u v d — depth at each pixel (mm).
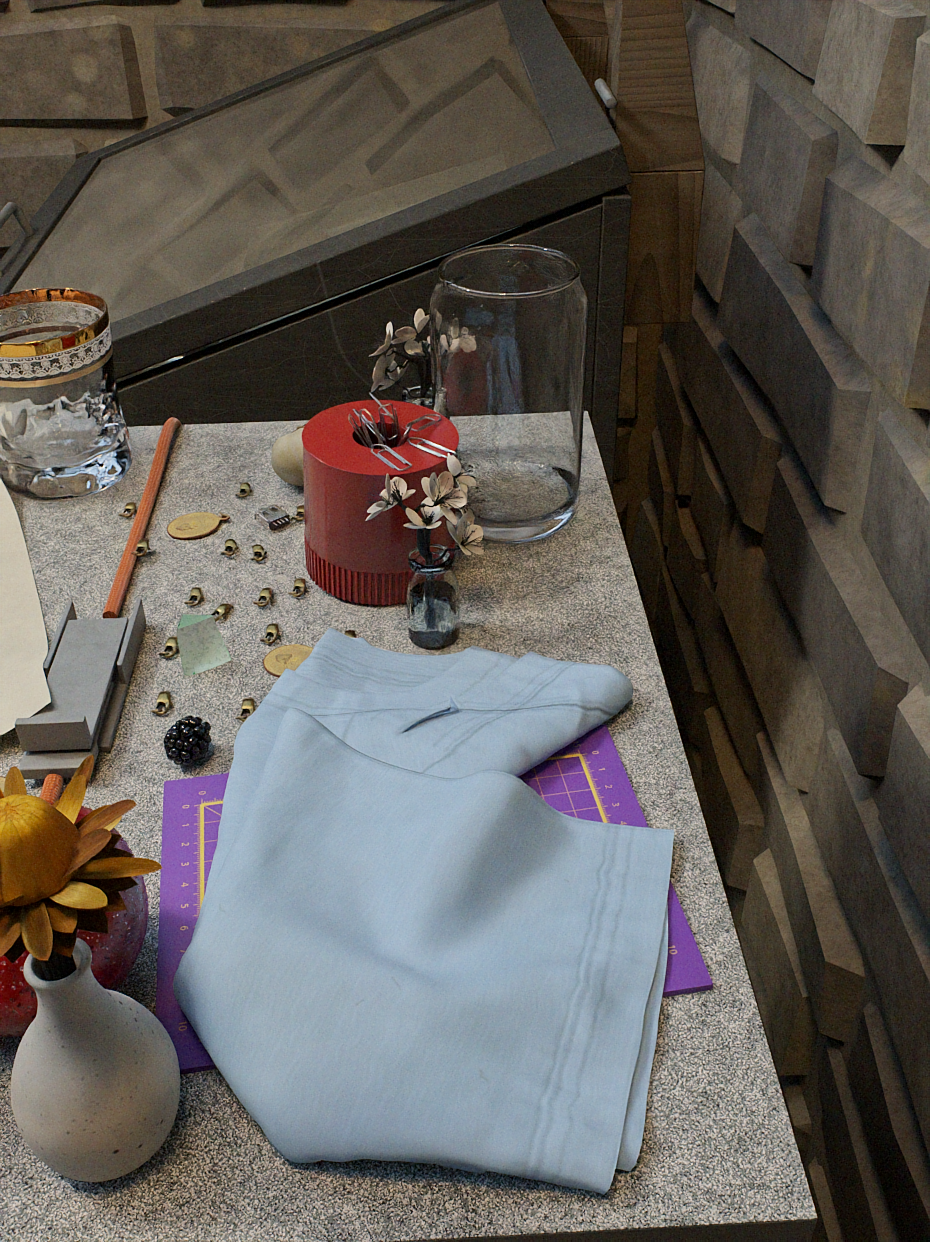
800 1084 1203
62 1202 345
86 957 318
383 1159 340
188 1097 371
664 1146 356
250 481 680
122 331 857
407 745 474
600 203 814
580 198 808
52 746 481
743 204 1285
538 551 617
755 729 1306
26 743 479
